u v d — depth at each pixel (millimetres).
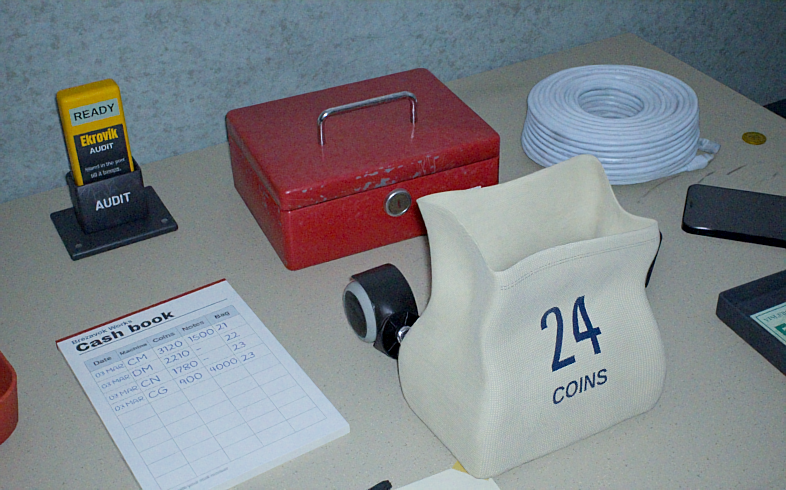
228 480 738
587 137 1019
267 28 1106
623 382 755
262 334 864
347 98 1027
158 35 1053
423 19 1192
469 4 1212
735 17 1428
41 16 990
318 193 911
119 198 982
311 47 1142
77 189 958
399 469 753
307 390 809
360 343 864
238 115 1005
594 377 741
